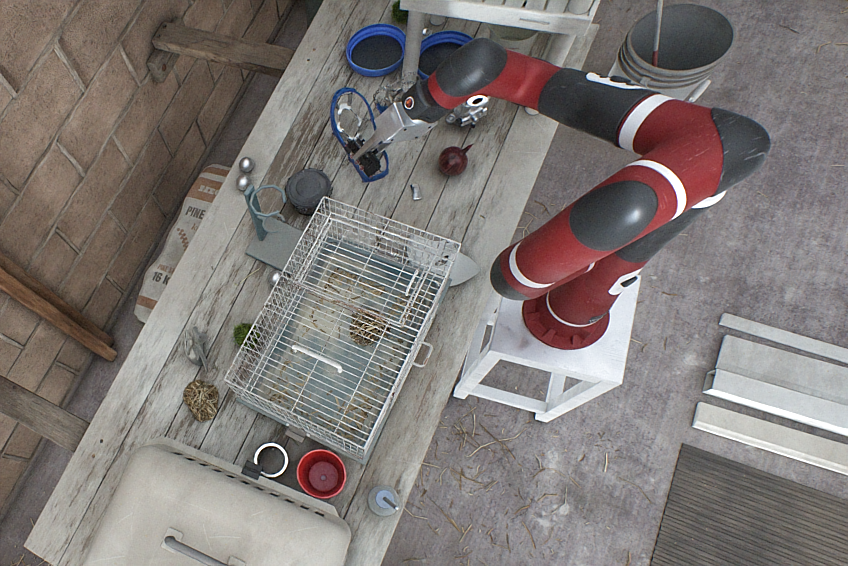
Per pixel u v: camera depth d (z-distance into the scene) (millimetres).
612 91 925
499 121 1504
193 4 2080
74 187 1882
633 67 1978
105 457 1417
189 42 1899
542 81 1040
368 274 1428
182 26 1931
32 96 1579
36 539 1383
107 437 1435
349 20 1732
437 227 1439
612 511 1817
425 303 1371
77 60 1680
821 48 2196
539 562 1811
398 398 1313
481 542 1865
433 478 1964
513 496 1891
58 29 1571
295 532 990
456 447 1982
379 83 1629
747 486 1762
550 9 1222
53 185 1788
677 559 1734
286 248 1497
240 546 1006
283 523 1001
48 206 1804
